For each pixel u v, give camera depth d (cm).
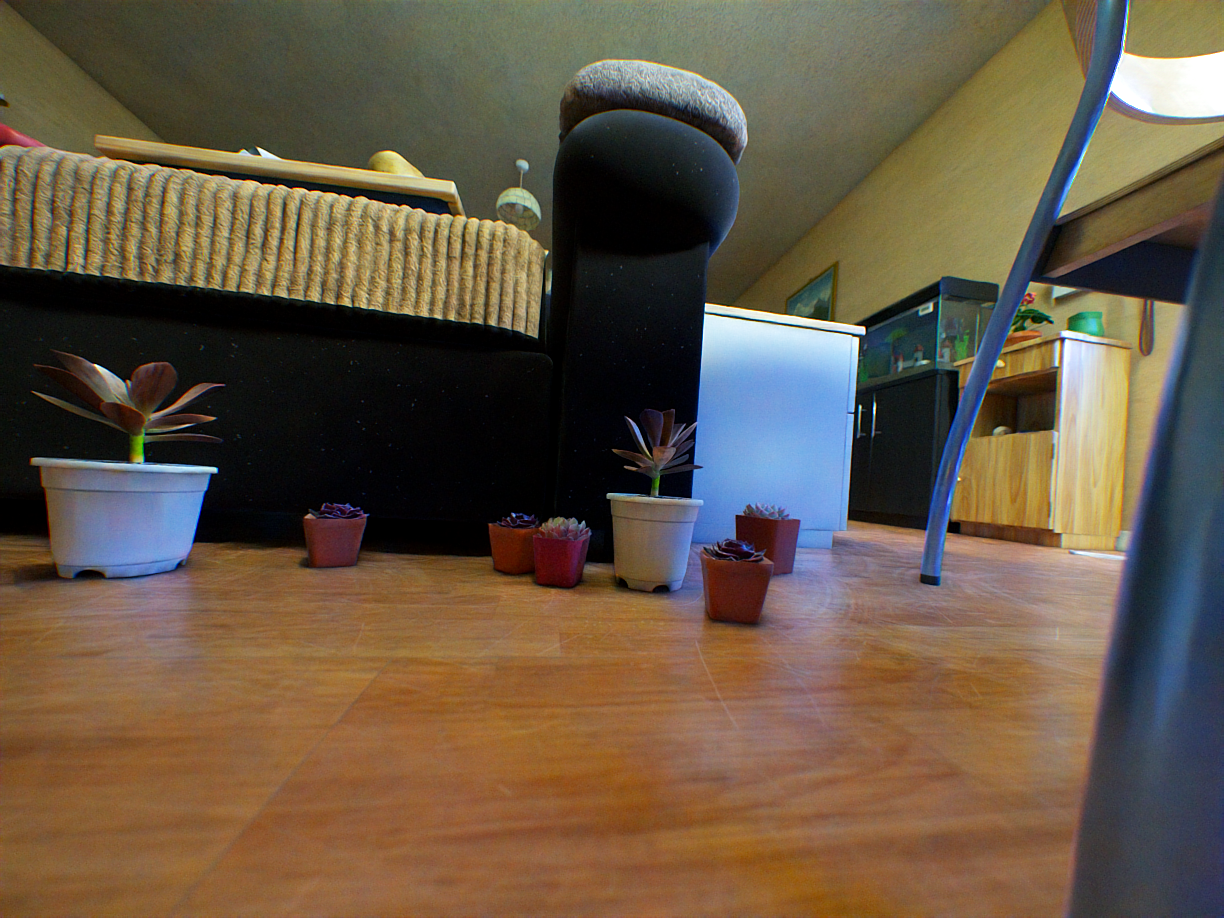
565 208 53.1
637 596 39.4
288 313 47.4
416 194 54.6
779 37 188.2
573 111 50.8
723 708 20.2
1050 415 156.3
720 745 17.2
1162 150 133.3
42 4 196.3
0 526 50.9
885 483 190.6
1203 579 7.6
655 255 54.4
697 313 55.4
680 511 40.6
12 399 43.9
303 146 273.4
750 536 56.1
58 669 19.5
